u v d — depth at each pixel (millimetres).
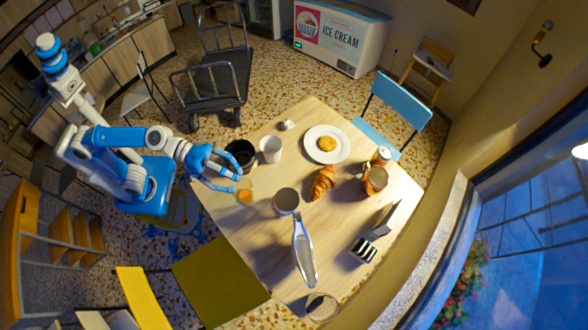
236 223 629
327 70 2163
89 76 1587
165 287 1103
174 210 1058
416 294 608
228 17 2859
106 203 1414
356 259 560
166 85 2201
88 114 441
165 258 1215
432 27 1173
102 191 1477
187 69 1167
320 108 854
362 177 626
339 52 1852
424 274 649
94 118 475
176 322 972
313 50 2114
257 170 717
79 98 379
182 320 987
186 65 2407
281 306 1077
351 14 1347
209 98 1471
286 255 579
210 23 3363
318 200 660
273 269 558
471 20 762
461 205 779
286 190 543
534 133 319
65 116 1549
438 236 726
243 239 604
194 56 2528
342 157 717
